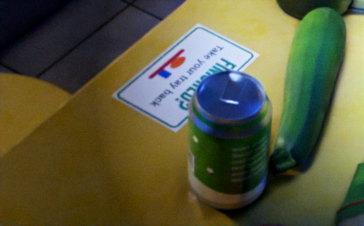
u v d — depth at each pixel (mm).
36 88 1290
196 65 926
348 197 813
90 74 1940
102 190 808
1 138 1226
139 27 2055
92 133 851
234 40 958
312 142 839
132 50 932
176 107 884
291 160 821
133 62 920
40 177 810
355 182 823
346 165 859
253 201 818
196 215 801
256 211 811
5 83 1290
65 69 1942
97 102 878
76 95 881
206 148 747
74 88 1908
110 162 830
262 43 960
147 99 887
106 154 836
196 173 778
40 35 2003
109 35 2027
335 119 897
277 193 827
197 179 782
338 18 925
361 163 842
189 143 768
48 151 831
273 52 952
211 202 792
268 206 816
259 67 935
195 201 811
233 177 767
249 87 757
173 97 893
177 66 922
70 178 813
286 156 818
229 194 782
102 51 1991
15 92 1281
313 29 904
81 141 843
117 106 878
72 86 1911
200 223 796
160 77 909
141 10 2095
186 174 831
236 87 754
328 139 878
